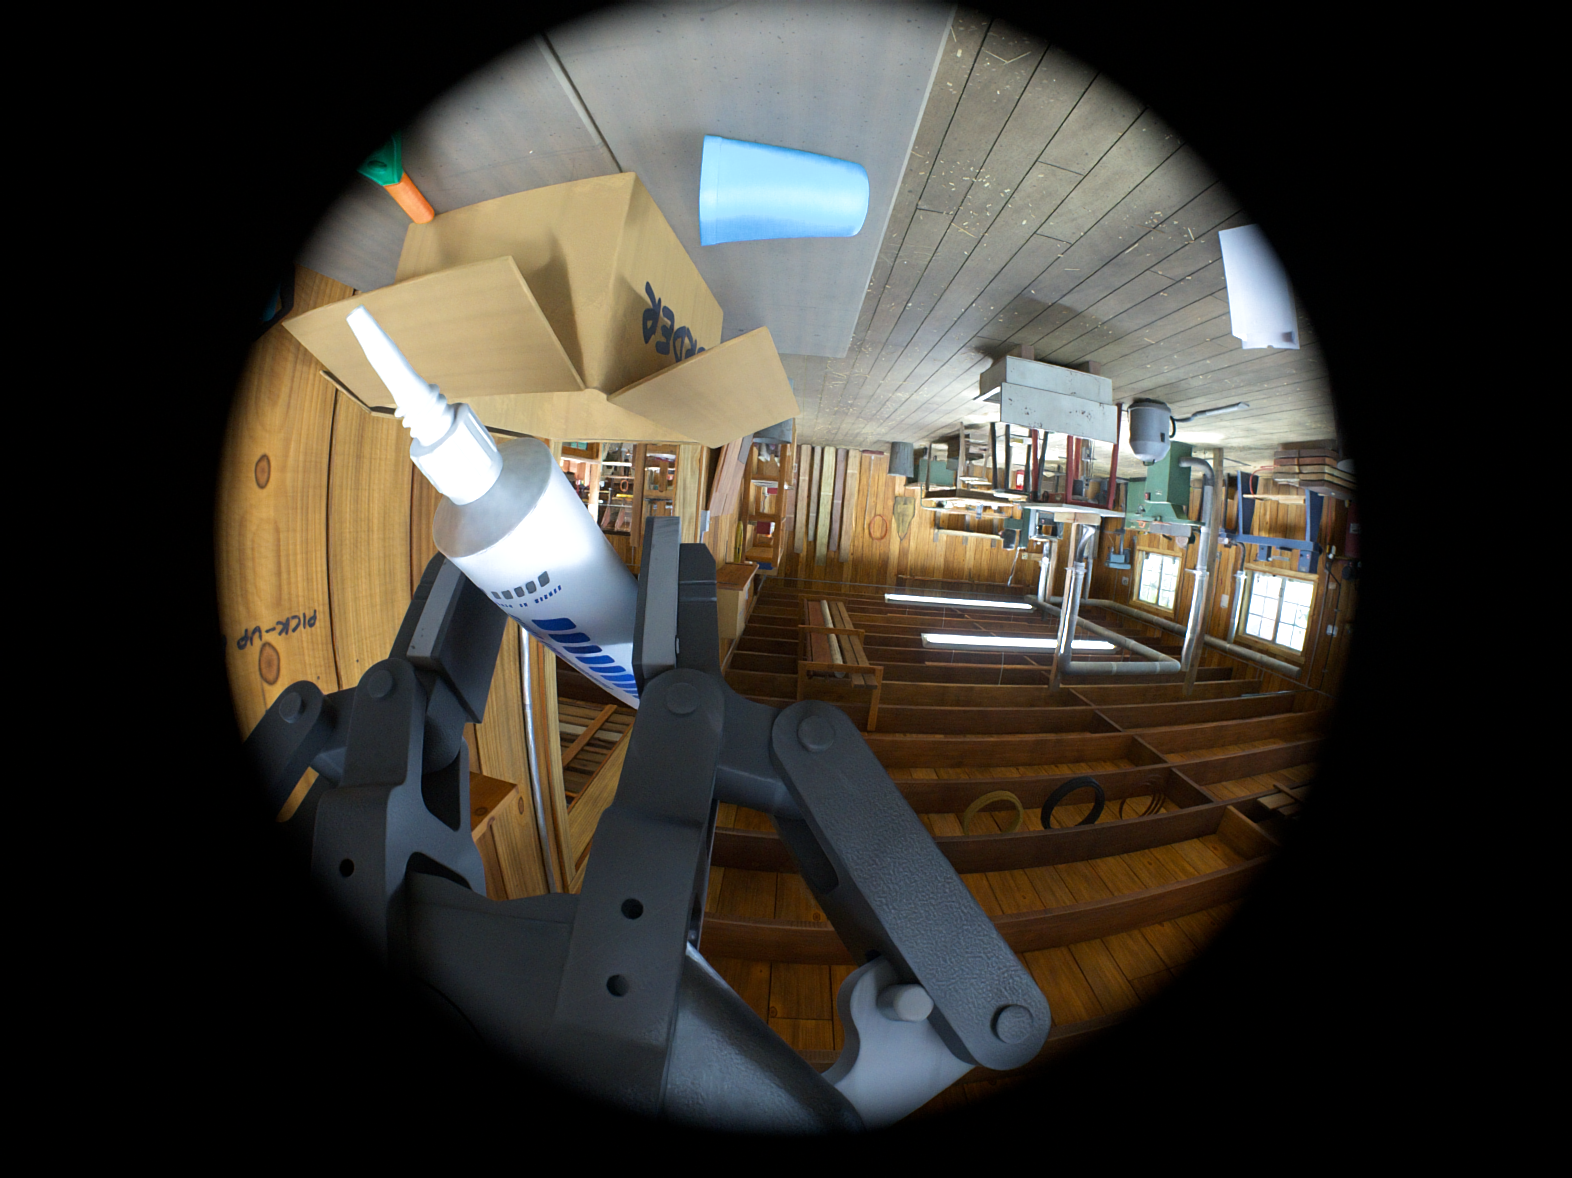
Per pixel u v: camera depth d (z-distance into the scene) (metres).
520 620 0.087
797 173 0.240
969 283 1.999
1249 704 3.964
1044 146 0.980
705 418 0.432
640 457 3.358
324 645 0.436
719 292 0.507
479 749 0.792
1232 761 2.773
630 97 0.198
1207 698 4.585
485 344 0.242
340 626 0.465
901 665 5.233
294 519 0.384
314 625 0.420
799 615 7.027
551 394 0.590
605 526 13.243
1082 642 5.328
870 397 4.747
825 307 0.533
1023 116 0.886
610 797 1.602
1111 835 2.195
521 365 0.261
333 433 0.432
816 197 0.247
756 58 0.171
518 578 0.075
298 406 0.368
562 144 0.234
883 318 2.621
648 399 0.324
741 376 0.354
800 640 5.192
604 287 0.284
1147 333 2.016
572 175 0.271
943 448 7.773
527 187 0.278
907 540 9.681
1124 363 2.525
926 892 0.053
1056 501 3.636
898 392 4.399
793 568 9.786
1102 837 2.196
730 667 5.277
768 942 1.620
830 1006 1.411
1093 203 1.171
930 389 4.124
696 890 0.053
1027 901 1.958
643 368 0.359
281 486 0.361
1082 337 2.319
